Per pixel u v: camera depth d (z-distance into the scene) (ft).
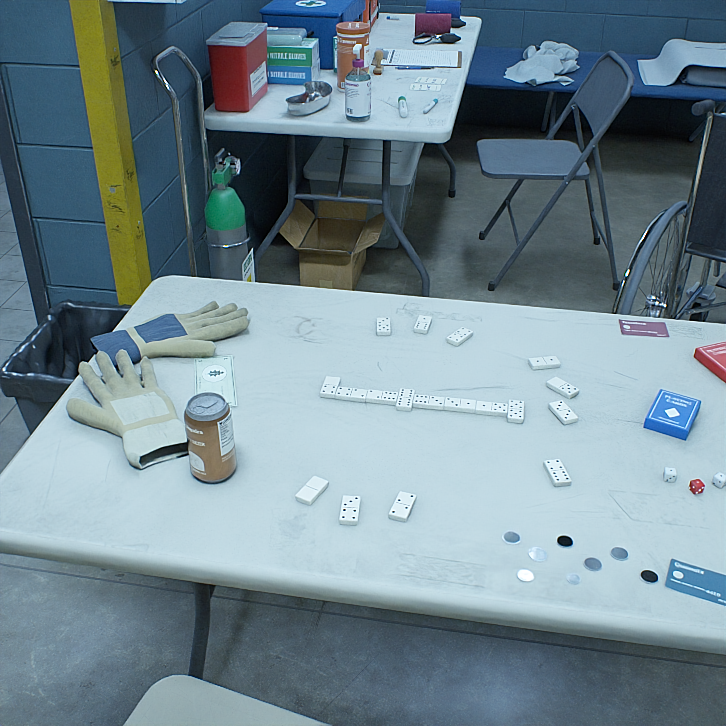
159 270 8.312
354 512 3.942
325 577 3.663
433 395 4.744
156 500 4.051
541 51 14.156
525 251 11.653
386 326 5.281
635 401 4.698
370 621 6.526
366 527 3.907
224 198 7.887
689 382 4.846
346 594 3.659
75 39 6.740
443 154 12.786
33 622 6.505
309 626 6.487
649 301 8.426
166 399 4.524
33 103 7.108
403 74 9.938
